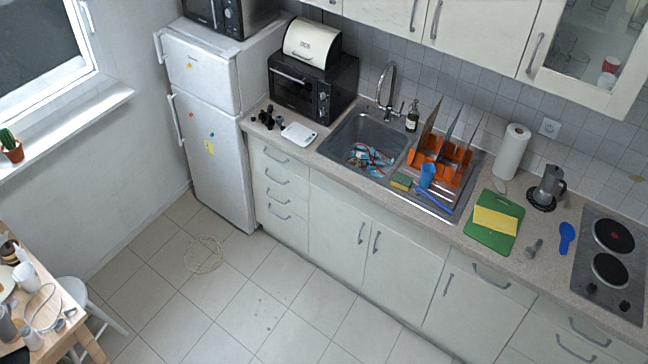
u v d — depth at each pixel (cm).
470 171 199.8
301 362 227.9
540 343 176.7
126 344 231.7
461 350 213.7
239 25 203.3
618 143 168.2
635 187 172.8
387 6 167.3
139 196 273.9
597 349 159.1
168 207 301.5
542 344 176.3
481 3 144.5
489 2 142.7
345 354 231.4
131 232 278.4
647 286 156.8
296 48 213.3
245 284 260.2
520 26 140.5
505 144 186.6
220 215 297.5
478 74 191.1
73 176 224.7
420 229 185.7
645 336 142.6
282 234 263.5
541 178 197.1
